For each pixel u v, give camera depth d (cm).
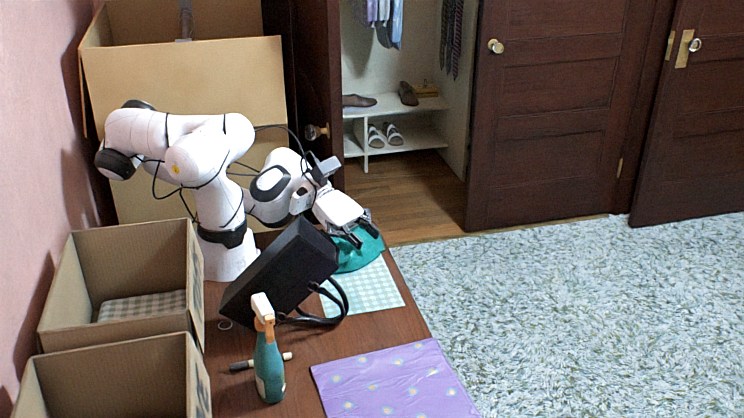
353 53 376.5
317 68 206.0
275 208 167.2
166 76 176.1
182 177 140.3
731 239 315.6
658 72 298.7
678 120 296.7
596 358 243.1
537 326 259.0
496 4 265.5
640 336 253.4
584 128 306.0
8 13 133.0
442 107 370.6
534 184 314.6
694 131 302.4
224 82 180.4
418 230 322.4
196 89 179.2
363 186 364.0
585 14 278.9
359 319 147.3
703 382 232.2
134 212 194.6
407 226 325.8
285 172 165.9
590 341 250.7
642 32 288.7
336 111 184.2
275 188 163.5
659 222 324.8
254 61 180.3
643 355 245.1
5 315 110.0
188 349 106.5
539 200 320.1
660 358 242.7
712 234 318.9
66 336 111.3
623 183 324.8
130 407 114.6
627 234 319.3
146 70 174.3
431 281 285.8
